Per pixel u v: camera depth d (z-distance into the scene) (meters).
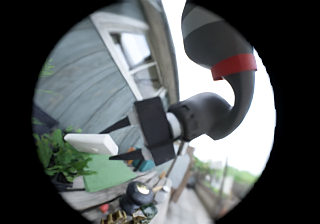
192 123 0.087
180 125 0.096
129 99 0.553
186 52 0.075
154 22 0.303
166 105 1.341
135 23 0.239
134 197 0.099
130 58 1.663
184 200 0.751
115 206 0.072
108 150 0.089
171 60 0.711
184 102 0.105
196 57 0.065
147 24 0.321
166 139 0.098
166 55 0.664
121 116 0.524
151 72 1.459
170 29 0.344
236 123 0.052
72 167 0.057
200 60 0.064
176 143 3.569
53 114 0.108
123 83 0.454
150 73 1.528
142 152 0.104
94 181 0.111
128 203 0.094
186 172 0.779
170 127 0.098
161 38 0.473
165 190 0.186
